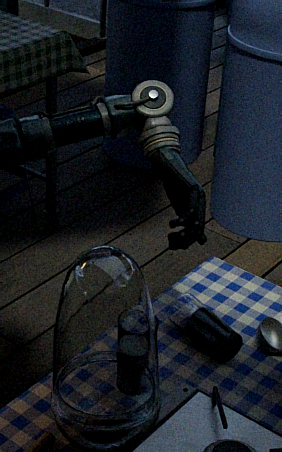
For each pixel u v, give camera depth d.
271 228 3.188
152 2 3.279
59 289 2.888
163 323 1.560
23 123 1.299
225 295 1.646
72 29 5.374
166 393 1.399
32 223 3.249
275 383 1.433
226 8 5.812
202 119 3.706
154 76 3.448
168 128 1.309
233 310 1.606
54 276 2.963
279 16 2.775
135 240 3.181
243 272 1.717
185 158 3.705
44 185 3.511
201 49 3.464
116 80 3.545
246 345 1.517
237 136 3.074
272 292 1.662
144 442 1.191
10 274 2.946
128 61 3.455
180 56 3.416
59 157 3.736
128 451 1.179
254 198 3.140
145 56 3.410
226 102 3.091
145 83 1.330
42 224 3.246
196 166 3.730
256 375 1.449
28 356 2.581
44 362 2.561
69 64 3.000
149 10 3.306
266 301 1.635
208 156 3.822
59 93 4.356
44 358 2.577
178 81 3.474
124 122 1.318
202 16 3.378
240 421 1.236
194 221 1.265
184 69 3.456
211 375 1.443
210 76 4.675
